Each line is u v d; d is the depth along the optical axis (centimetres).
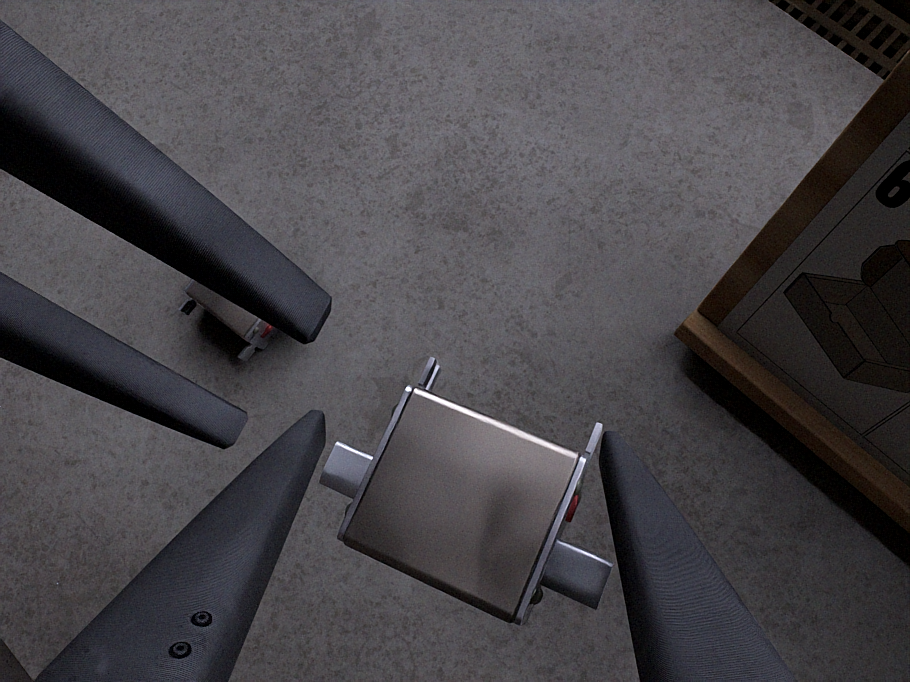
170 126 52.0
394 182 49.0
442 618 42.8
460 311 46.6
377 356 46.6
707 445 43.1
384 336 46.8
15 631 45.6
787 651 40.3
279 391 46.9
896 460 38.9
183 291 49.1
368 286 47.7
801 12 54.8
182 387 22.1
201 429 21.9
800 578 41.0
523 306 46.2
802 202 35.1
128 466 47.0
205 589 14.7
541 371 45.2
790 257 36.9
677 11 49.2
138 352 22.0
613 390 44.4
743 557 41.6
